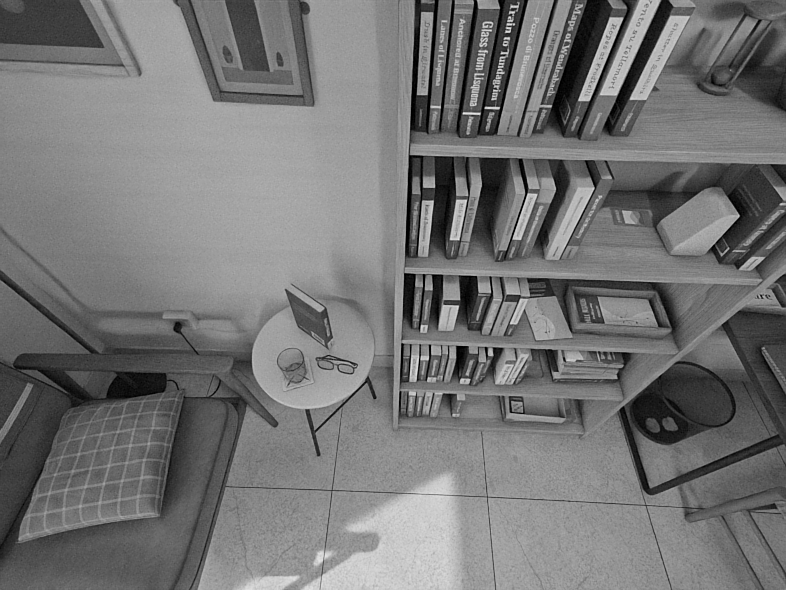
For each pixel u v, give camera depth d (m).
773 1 0.736
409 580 1.447
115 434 1.188
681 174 1.019
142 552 1.102
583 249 0.937
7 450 1.149
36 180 1.132
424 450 1.705
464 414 1.725
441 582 1.445
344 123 0.960
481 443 1.725
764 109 0.725
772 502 1.230
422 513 1.569
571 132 0.664
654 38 0.569
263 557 1.481
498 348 1.396
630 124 0.658
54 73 0.882
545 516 1.570
